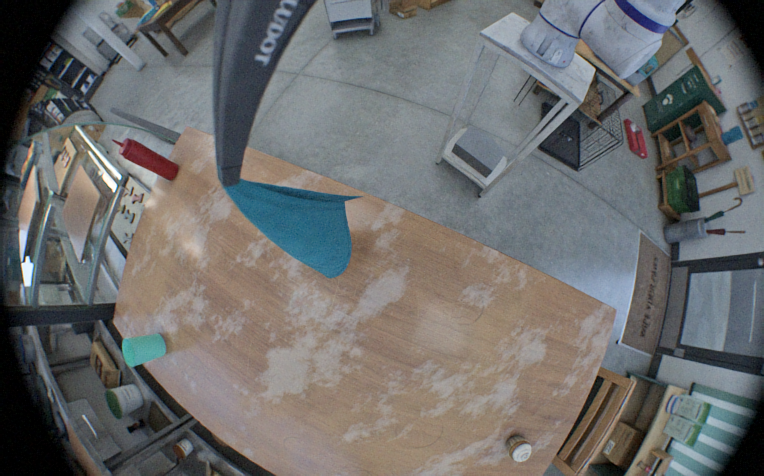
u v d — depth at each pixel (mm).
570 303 392
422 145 1438
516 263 407
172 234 412
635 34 210
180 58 1766
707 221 892
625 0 170
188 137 463
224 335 374
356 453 335
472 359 375
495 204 1369
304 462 325
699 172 1054
